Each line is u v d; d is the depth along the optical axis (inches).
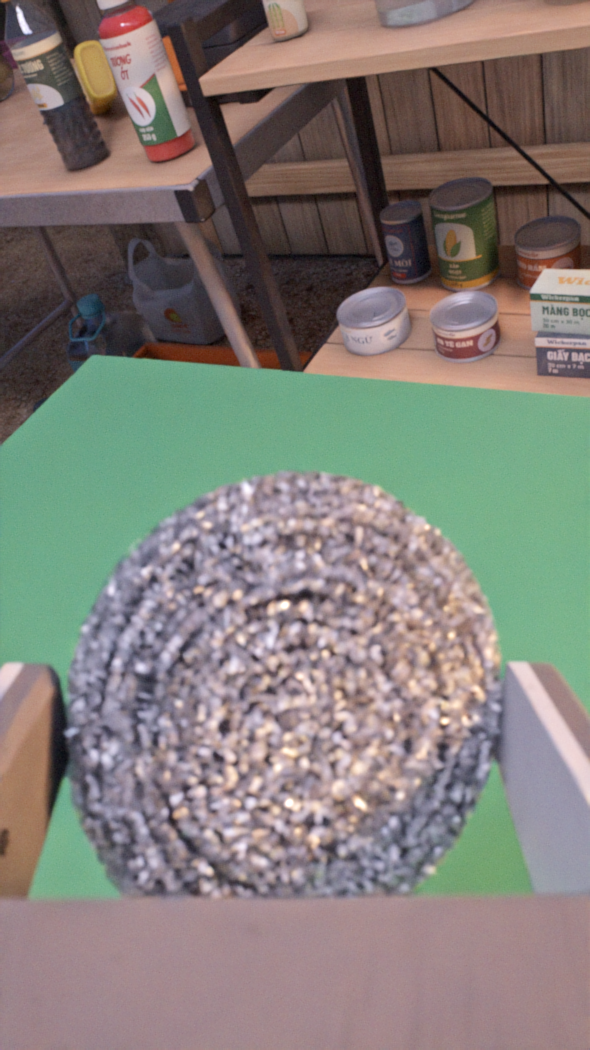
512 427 19.16
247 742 4.25
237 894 4.47
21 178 39.52
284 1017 2.27
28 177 39.31
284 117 36.80
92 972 2.39
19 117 48.95
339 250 86.34
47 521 21.59
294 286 87.03
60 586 19.57
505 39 23.34
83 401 25.60
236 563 4.98
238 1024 2.25
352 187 78.21
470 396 20.42
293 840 4.56
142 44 31.79
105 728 4.93
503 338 36.67
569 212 71.09
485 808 12.90
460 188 38.68
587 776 3.95
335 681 4.31
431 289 41.41
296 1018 2.27
